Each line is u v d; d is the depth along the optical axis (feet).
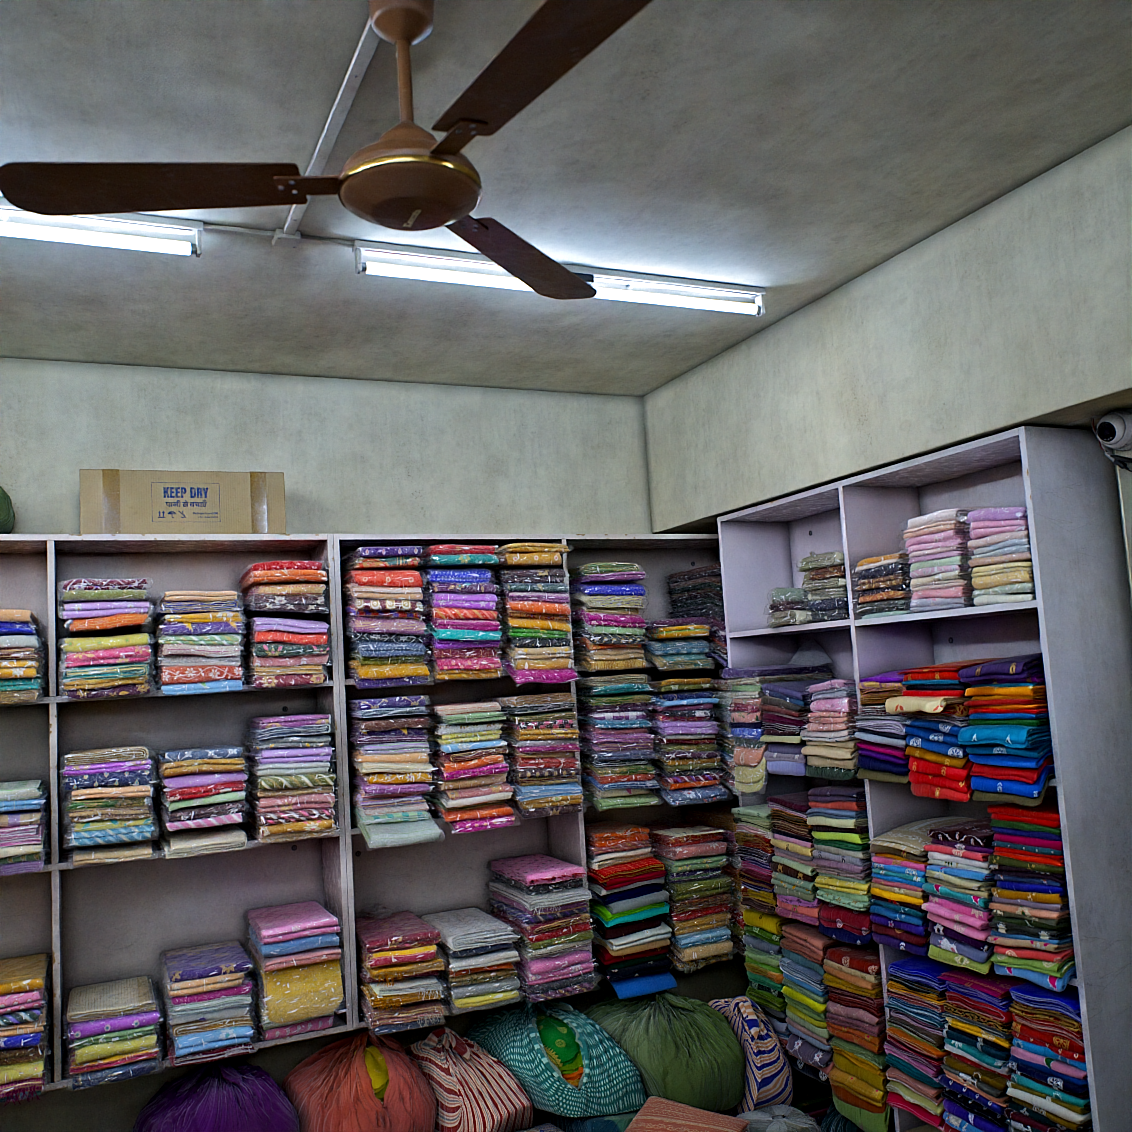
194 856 11.071
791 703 11.111
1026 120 7.309
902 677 9.746
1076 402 7.911
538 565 11.789
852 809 10.239
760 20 5.984
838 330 10.386
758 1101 10.911
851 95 6.842
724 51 6.264
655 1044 11.014
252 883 11.279
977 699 8.767
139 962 10.739
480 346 11.497
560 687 12.319
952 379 9.033
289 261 8.915
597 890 11.762
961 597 9.114
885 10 5.964
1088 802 8.255
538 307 10.399
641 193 8.057
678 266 9.566
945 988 9.393
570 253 9.118
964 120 7.256
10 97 6.277
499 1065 10.883
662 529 13.620
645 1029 11.216
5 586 10.631
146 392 11.436
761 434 11.594
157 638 10.999
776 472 11.353
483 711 11.316
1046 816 8.297
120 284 9.179
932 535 9.383
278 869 11.405
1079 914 8.078
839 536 12.047
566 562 12.216
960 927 8.927
